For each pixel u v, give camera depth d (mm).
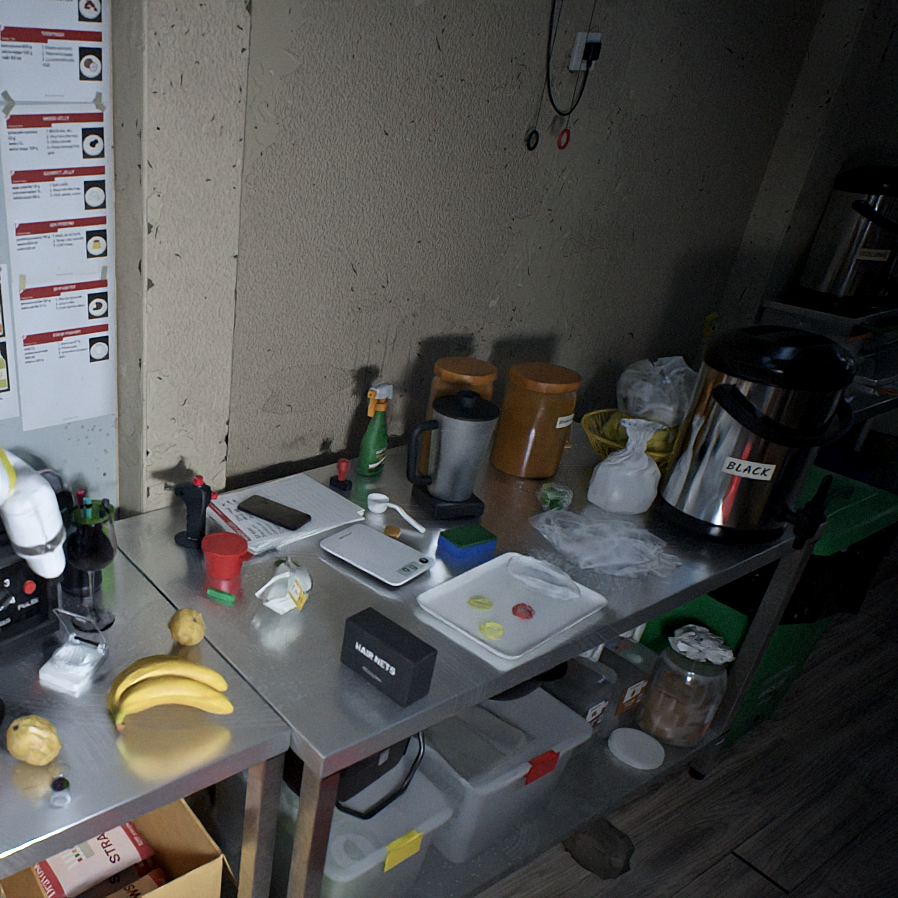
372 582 1575
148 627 1438
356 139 1818
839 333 2611
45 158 1486
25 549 1119
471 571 1590
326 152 1792
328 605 1506
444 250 2100
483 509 1803
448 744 1668
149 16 1360
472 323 2275
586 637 1444
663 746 2067
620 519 1812
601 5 2014
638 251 2520
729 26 2287
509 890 1890
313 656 1376
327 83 1720
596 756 2033
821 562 1904
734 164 2579
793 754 2282
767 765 2244
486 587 1560
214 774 1176
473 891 1701
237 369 1925
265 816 1299
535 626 1454
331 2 1646
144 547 1674
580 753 2041
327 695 1292
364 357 2119
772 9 2349
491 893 1882
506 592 1546
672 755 2041
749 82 2440
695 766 2184
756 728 2369
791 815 2094
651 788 2165
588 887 1900
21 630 1357
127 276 1618
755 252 2761
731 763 2248
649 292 2643
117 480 1887
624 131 2253
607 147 2243
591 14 2010
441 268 2122
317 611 1489
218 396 1778
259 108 1664
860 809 2115
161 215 1526
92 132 1509
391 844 1481
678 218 2551
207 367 1730
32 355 1639
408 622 1464
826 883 1920
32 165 1480
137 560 1630
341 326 2033
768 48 2416
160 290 1593
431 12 1775
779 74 2497
